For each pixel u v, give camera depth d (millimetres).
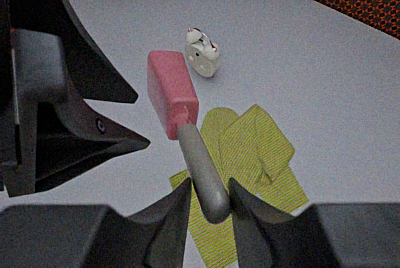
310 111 519
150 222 62
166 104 185
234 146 479
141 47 553
